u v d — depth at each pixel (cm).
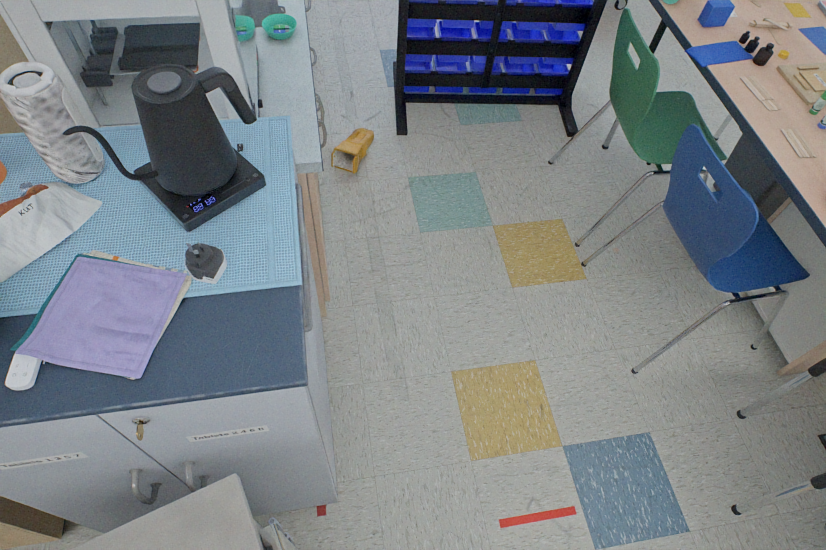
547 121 259.4
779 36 181.3
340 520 157.5
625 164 246.6
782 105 161.0
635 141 195.2
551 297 204.5
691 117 204.0
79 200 91.0
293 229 91.3
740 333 201.1
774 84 166.4
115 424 78.9
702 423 180.9
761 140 151.7
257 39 155.8
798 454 177.1
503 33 246.6
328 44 281.6
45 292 81.8
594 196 234.4
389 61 277.1
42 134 82.8
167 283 83.5
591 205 231.5
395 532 156.7
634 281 211.0
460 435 173.4
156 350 78.1
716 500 167.4
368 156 239.0
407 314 196.5
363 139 235.9
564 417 178.9
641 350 194.5
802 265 178.0
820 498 169.8
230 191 90.8
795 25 185.8
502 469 168.4
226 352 78.6
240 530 77.7
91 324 79.2
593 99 270.7
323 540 154.3
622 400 183.5
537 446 173.1
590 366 189.7
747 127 155.7
